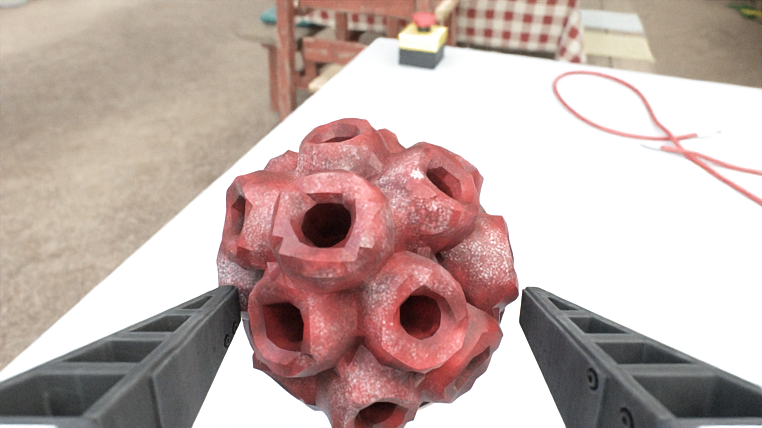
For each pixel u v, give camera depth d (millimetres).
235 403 312
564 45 1351
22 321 1277
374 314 107
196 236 443
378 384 113
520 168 538
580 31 1320
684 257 423
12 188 1767
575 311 113
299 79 2141
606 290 392
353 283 105
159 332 99
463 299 112
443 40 776
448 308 111
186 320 106
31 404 81
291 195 104
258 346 112
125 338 97
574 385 97
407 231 114
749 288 394
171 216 1638
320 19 1594
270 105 2257
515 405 311
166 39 3100
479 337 124
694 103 675
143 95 2416
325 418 304
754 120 634
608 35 1844
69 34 3179
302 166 127
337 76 746
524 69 772
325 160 121
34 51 2921
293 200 104
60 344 348
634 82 733
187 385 98
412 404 119
